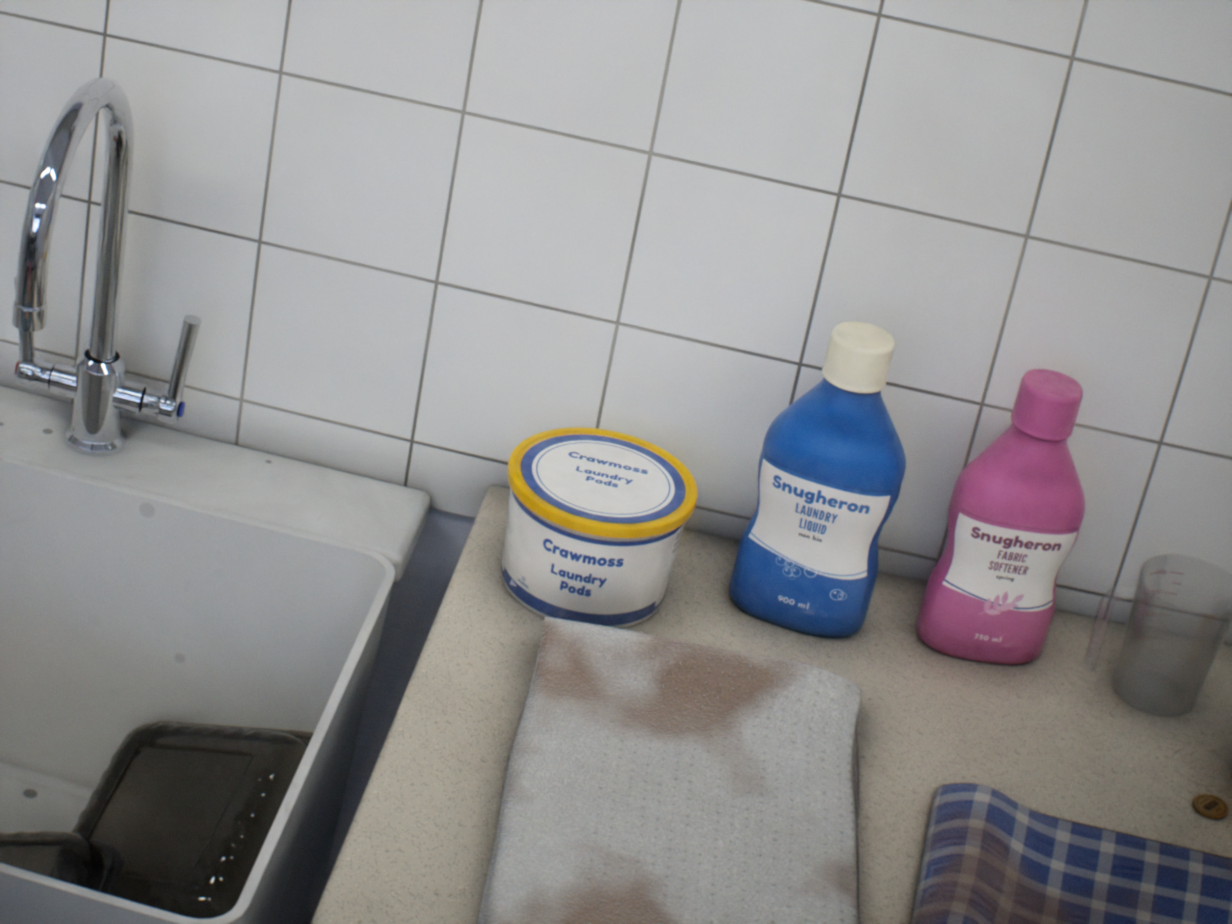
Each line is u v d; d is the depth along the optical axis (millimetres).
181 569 1961
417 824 1590
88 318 2031
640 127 1876
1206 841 1691
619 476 1863
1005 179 1837
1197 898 1617
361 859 1547
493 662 1779
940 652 1877
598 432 1919
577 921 1490
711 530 1998
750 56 1838
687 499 1847
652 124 1873
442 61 1885
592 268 1928
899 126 1837
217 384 2032
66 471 1958
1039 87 1805
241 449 2037
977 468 1829
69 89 1953
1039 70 1800
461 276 1952
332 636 1956
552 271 1935
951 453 1932
